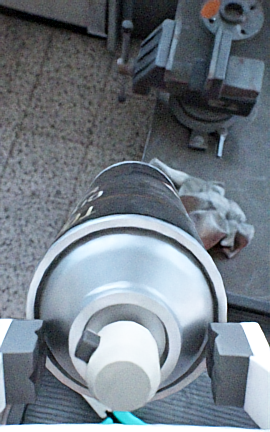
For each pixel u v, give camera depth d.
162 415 0.576
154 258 0.130
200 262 0.139
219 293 0.141
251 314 0.636
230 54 0.995
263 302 0.625
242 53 0.998
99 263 0.129
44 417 0.566
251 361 0.119
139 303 0.122
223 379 0.123
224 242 0.773
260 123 0.928
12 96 1.937
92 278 0.128
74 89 1.979
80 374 0.127
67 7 1.968
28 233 1.696
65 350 0.132
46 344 0.139
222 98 0.848
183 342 0.130
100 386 0.107
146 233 0.137
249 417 0.584
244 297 0.625
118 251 0.130
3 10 2.068
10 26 2.084
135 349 0.107
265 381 0.116
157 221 0.136
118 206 0.152
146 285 0.125
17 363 0.121
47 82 1.982
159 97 0.936
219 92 0.813
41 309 0.141
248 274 0.796
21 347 0.121
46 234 1.700
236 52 0.998
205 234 0.757
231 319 0.631
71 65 2.029
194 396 0.588
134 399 0.108
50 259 0.139
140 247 0.132
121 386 0.108
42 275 0.140
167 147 0.889
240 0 0.979
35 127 1.886
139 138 1.905
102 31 2.036
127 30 0.785
